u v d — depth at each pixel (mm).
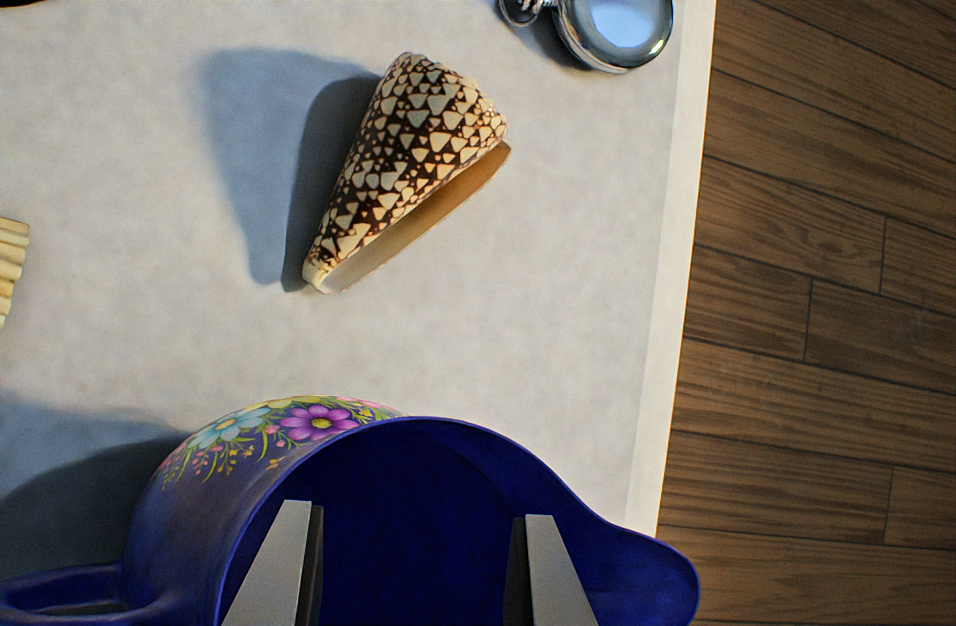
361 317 409
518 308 435
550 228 442
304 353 400
